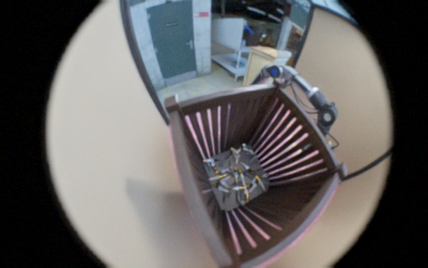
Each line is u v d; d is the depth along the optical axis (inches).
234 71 95.47
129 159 6.12
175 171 17.76
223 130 12.36
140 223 3.72
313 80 19.64
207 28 60.75
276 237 3.09
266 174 14.34
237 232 5.87
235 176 15.42
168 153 17.79
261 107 11.65
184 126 8.29
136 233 2.77
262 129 14.39
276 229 4.05
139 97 10.89
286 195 8.57
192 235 9.53
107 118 4.38
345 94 11.10
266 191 13.75
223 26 65.04
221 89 90.20
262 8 210.30
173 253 4.02
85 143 2.07
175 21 44.66
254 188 14.75
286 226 3.55
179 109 6.73
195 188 4.19
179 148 5.24
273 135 12.44
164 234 5.14
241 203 12.57
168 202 9.47
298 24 65.99
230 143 16.62
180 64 80.35
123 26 4.12
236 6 233.39
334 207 9.26
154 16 32.53
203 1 36.30
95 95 3.04
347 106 11.48
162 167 12.59
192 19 48.71
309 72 19.71
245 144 19.12
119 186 3.84
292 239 2.44
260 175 15.94
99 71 3.03
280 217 5.20
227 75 106.58
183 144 5.37
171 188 12.41
